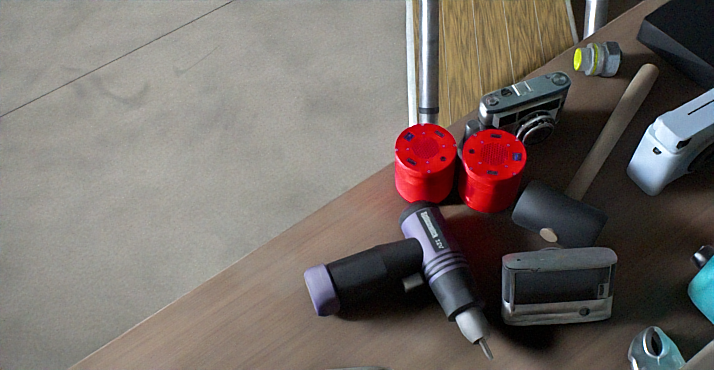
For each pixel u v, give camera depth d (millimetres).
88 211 1953
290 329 801
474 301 754
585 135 930
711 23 972
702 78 953
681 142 778
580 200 841
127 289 1813
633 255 830
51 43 2327
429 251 790
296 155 2022
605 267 738
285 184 1968
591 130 934
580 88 975
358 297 786
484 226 862
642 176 862
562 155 914
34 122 2143
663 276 813
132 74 2233
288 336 797
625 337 776
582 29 2233
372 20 2312
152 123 2117
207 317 815
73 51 2302
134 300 1795
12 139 2110
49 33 2354
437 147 831
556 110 892
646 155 836
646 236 843
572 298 755
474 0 2132
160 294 1800
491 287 816
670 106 948
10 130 2130
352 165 1992
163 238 1892
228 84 2189
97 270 1849
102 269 1850
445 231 805
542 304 758
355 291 775
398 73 2177
